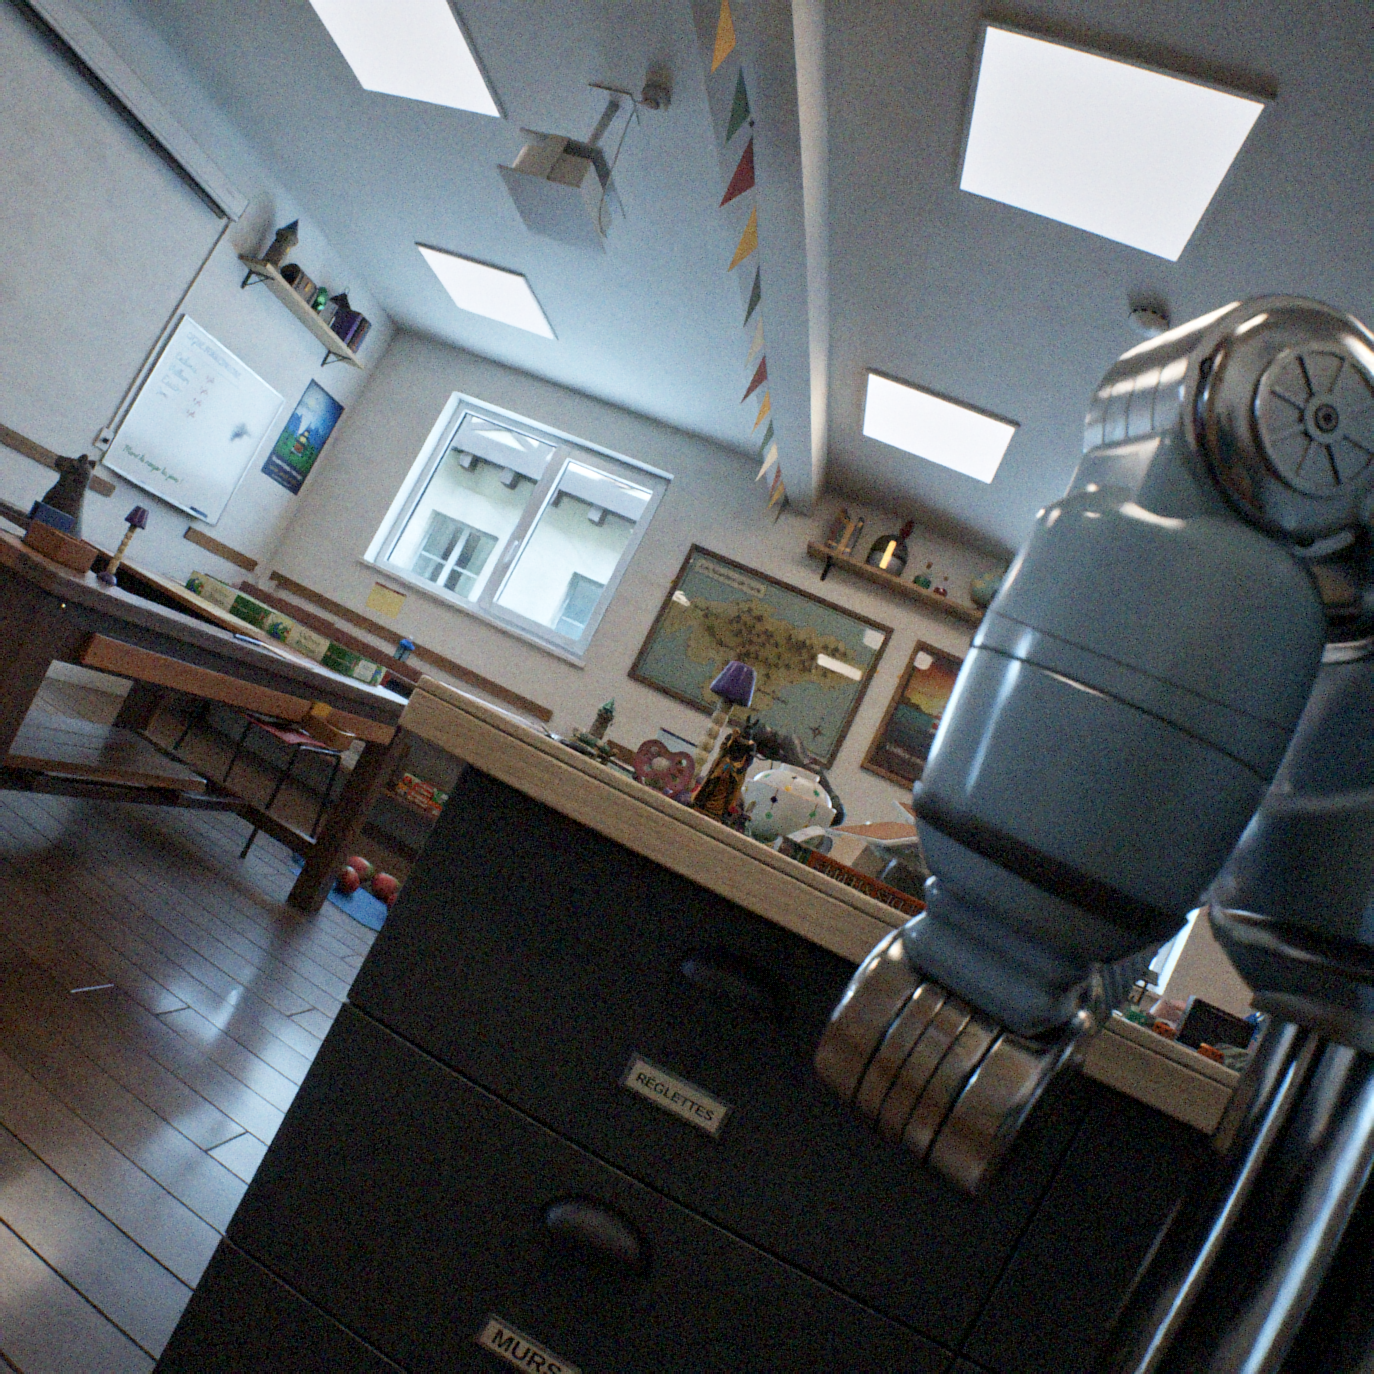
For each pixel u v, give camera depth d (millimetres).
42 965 1847
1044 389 3042
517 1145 764
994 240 2478
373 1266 767
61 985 1811
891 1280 664
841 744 4620
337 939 3002
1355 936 272
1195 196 1918
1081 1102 661
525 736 792
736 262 2605
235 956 2444
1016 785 318
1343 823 291
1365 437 293
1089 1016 351
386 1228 773
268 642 2676
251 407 4998
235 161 4178
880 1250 672
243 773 4742
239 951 2492
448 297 4975
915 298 2951
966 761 338
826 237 2840
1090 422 380
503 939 809
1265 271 2016
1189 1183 332
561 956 793
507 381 5582
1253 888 327
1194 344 312
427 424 5652
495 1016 795
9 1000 1648
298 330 5081
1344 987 277
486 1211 756
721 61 1896
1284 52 1506
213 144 4023
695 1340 689
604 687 5016
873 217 2667
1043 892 310
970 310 2852
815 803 1183
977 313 2847
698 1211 724
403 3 2674
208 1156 1508
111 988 1914
